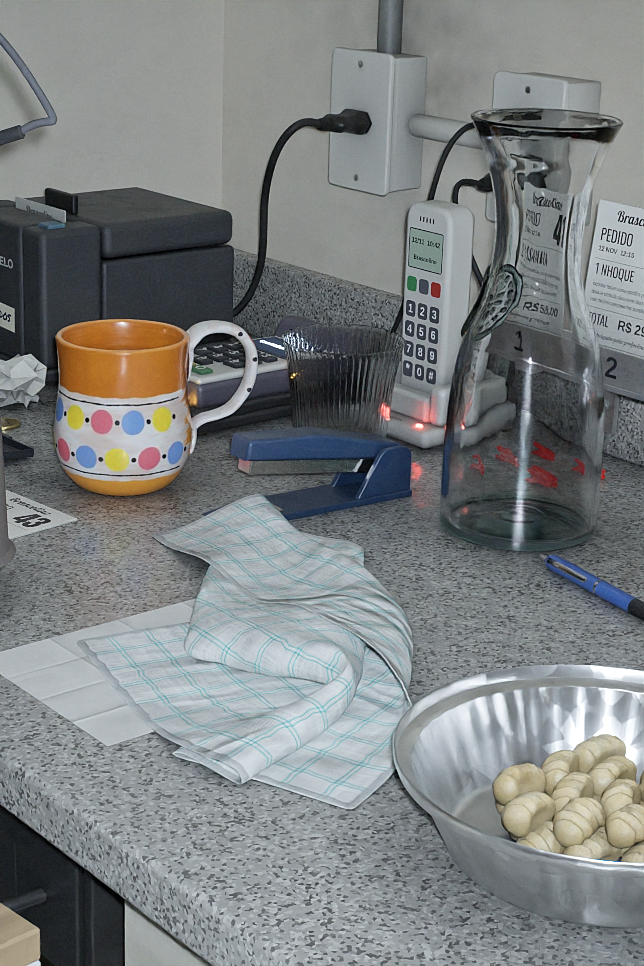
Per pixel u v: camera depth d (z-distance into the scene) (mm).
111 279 1467
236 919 737
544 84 1379
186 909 760
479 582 1094
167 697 926
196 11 1711
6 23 1585
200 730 883
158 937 842
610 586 1069
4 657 968
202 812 818
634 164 1385
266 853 786
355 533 1167
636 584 1100
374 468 1217
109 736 885
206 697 927
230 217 1530
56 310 1441
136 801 826
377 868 778
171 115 1725
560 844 763
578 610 1058
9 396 1398
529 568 1119
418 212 1332
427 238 1330
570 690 869
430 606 1056
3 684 937
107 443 1190
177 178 1749
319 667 914
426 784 803
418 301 1350
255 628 953
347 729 899
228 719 894
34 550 1119
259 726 866
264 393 1391
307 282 1570
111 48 1662
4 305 1475
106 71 1665
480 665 980
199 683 943
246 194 1758
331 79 1632
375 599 1010
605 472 1304
